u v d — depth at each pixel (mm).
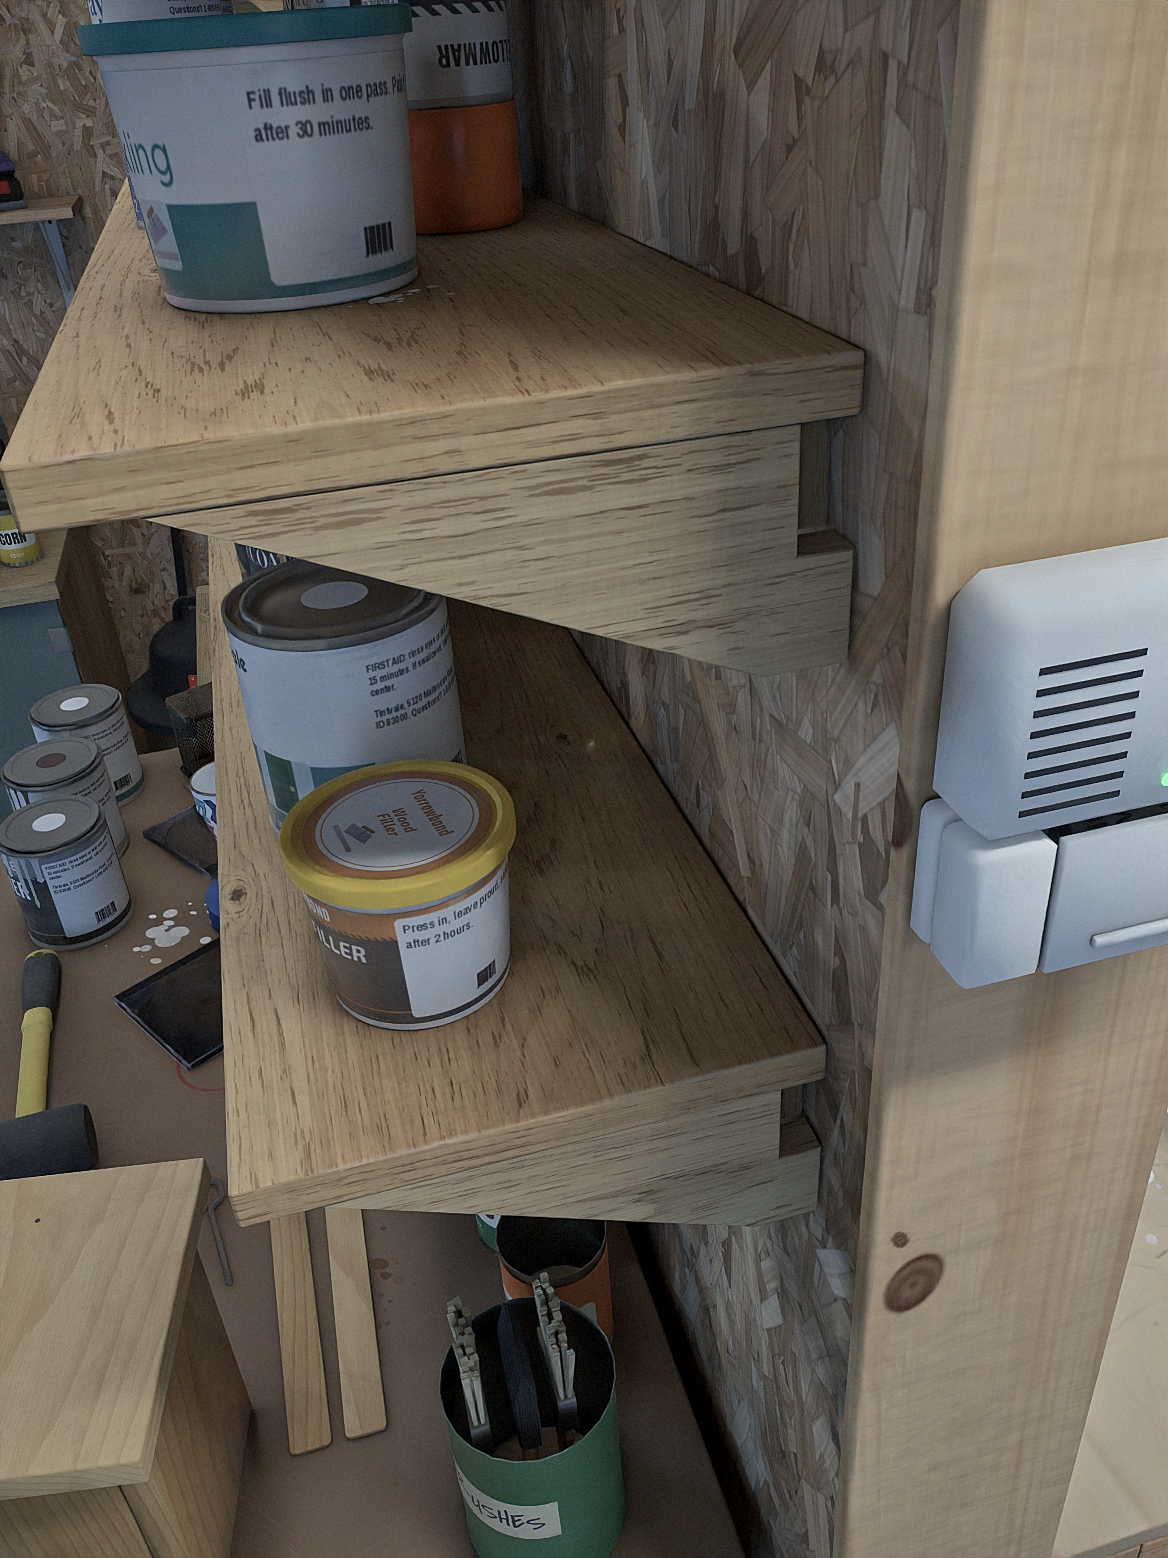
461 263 513
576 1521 718
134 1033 1186
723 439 357
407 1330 901
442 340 395
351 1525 787
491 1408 797
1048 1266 504
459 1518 786
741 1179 524
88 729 1471
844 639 402
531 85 668
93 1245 715
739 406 352
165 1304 679
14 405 2673
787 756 484
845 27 336
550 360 365
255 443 322
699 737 595
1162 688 318
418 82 545
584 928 567
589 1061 496
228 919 589
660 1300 1000
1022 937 350
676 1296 929
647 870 602
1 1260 710
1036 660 302
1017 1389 548
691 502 364
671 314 407
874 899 429
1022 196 279
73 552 2582
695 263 479
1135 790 333
